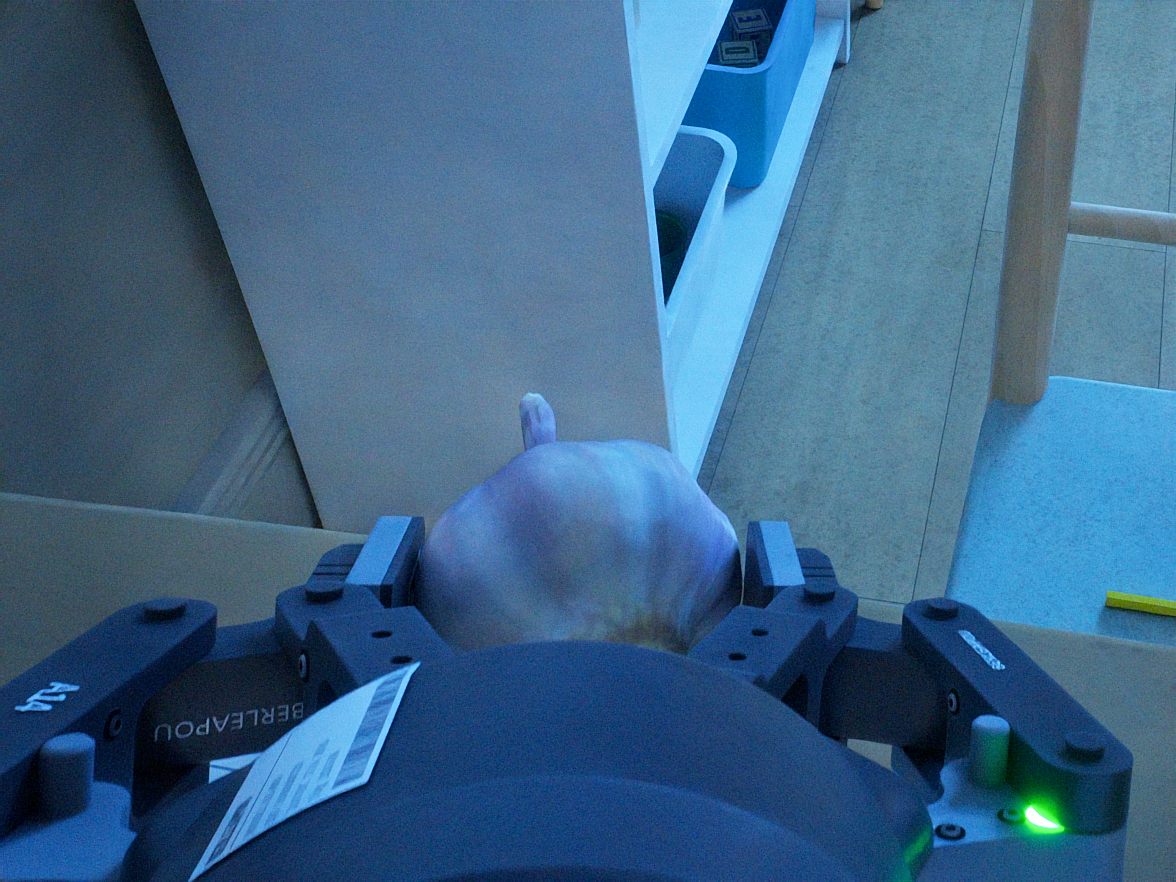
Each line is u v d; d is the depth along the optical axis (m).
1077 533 0.789
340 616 0.212
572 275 1.101
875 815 0.156
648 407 1.182
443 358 1.177
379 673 0.195
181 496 1.169
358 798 0.128
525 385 1.184
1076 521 0.795
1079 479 0.814
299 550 0.408
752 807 0.132
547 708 0.139
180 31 1.007
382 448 1.257
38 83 0.965
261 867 0.123
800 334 1.527
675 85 1.133
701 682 0.152
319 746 0.141
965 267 1.607
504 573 0.251
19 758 0.181
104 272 1.047
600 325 1.130
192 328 1.154
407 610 0.215
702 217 1.353
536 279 1.108
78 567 0.403
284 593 0.232
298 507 1.309
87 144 1.015
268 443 1.250
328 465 1.280
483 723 0.137
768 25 1.719
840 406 1.461
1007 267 0.801
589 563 0.252
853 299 1.566
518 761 0.129
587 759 0.130
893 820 0.182
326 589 0.230
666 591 0.263
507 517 0.254
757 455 1.414
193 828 0.146
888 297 1.570
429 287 1.128
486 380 1.187
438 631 0.255
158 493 1.142
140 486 1.120
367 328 1.166
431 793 0.125
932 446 1.430
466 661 0.150
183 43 1.013
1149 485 0.814
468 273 1.114
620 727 0.137
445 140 1.035
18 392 0.983
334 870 0.117
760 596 0.255
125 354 1.081
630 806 0.124
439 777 0.128
